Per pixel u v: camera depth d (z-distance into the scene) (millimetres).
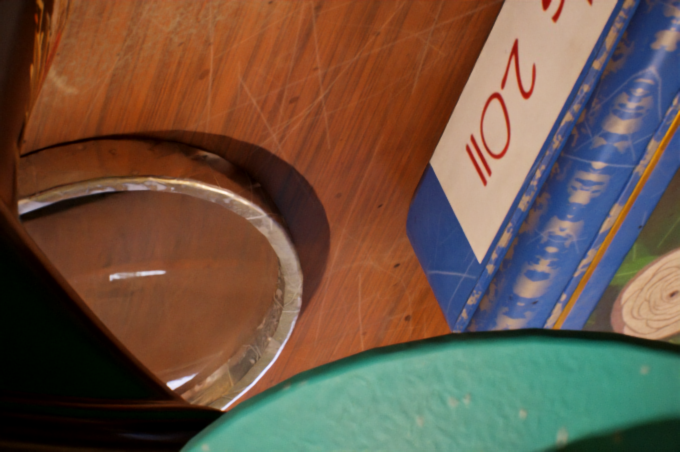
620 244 303
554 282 306
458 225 332
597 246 301
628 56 276
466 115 329
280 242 336
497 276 315
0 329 137
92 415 130
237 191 322
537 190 306
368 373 57
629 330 325
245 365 365
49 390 133
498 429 57
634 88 276
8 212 155
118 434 130
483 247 323
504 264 313
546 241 300
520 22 310
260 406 59
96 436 129
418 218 347
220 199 321
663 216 300
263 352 361
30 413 127
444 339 57
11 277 144
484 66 322
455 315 333
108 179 307
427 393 57
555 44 300
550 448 57
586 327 319
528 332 57
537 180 305
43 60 199
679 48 269
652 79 274
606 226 297
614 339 56
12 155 178
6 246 147
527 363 56
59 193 305
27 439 126
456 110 332
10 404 126
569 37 295
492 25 323
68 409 129
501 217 317
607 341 56
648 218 300
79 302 148
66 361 137
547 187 299
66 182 305
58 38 209
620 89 279
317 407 58
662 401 57
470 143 327
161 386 140
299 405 58
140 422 132
